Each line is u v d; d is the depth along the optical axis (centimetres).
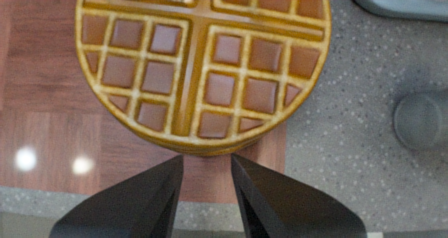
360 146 31.3
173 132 20.0
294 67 20.2
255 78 20.1
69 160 30.8
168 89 20.1
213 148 20.3
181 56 20.0
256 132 19.9
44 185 30.7
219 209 31.0
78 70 31.1
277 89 20.1
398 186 31.3
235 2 20.3
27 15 31.2
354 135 31.3
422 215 31.2
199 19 20.6
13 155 30.7
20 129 30.8
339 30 31.6
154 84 20.1
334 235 7.0
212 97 20.1
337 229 7.1
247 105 20.1
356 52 31.6
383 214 31.1
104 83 20.0
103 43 20.0
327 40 20.2
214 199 30.9
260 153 31.1
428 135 31.5
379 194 31.2
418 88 31.6
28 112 30.9
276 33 20.4
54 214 30.7
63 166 30.8
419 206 31.2
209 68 20.0
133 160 30.9
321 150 31.3
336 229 7.1
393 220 31.1
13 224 119.9
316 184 31.2
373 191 31.2
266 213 8.8
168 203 12.1
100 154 30.8
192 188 30.9
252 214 11.8
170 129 19.9
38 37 31.1
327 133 31.3
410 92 31.6
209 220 30.9
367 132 31.4
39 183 30.7
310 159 31.2
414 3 28.8
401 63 31.6
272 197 9.0
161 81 20.1
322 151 31.3
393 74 31.6
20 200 30.7
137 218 7.6
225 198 30.9
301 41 20.1
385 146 31.4
